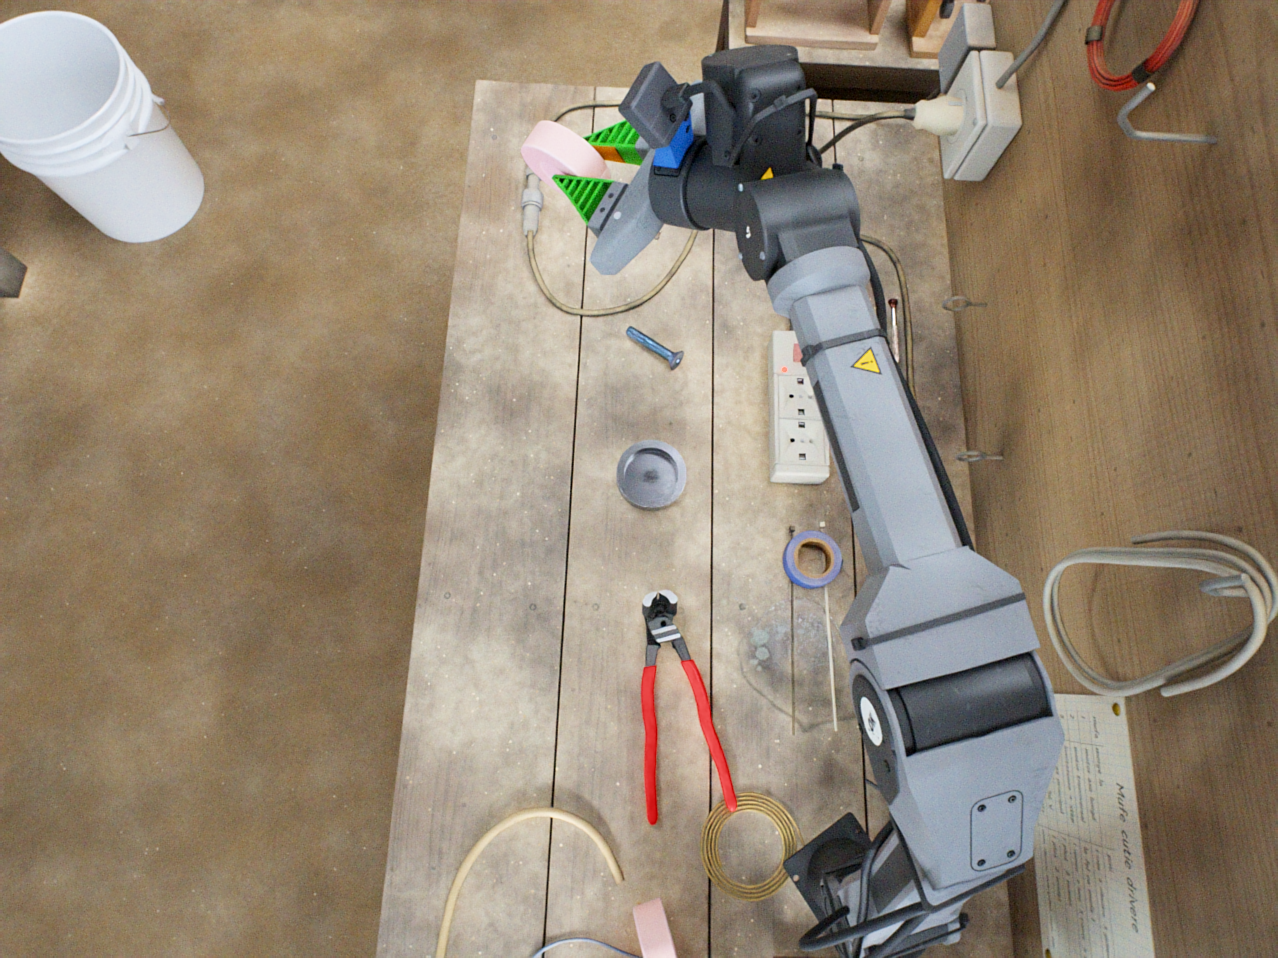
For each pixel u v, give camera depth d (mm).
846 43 1000
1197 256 513
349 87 1985
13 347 1749
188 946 1427
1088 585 616
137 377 1740
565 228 906
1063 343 666
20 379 1728
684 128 517
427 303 1819
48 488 1661
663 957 635
